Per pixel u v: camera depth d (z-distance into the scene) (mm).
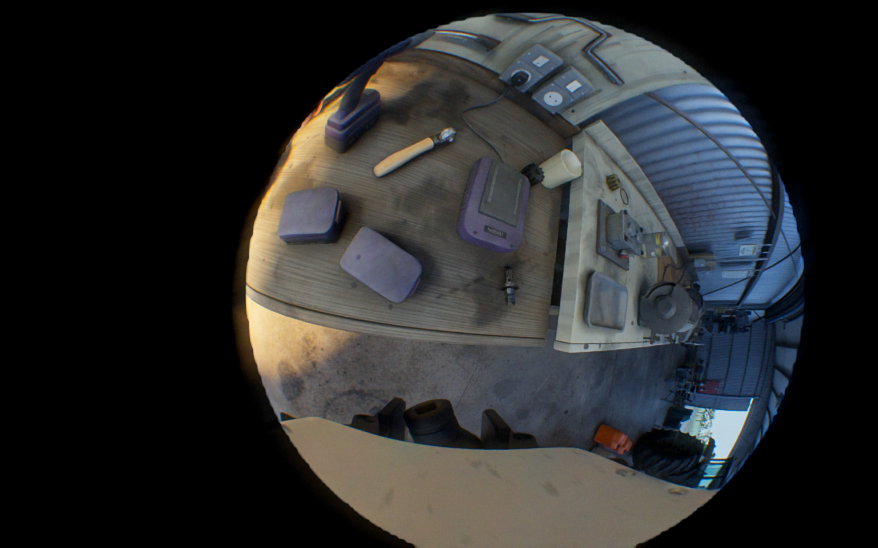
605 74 307
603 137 565
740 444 3808
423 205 343
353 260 222
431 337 353
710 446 2470
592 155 571
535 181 490
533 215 511
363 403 888
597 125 519
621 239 516
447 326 372
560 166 459
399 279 264
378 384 967
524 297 488
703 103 292
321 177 208
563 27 157
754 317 4786
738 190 611
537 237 518
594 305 526
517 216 407
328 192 186
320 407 684
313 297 221
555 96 394
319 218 183
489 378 1444
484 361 1425
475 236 360
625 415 3023
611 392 2612
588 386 2234
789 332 2498
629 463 3646
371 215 284
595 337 536
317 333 756
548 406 1821
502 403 1505
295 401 546
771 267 1041
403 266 268
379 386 970
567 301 502
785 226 478
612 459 68
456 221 385
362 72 71
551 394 1846
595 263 540
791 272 856
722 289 2433
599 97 397
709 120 352
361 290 277
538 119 536
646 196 833
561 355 1932
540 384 1758
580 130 560
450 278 378
